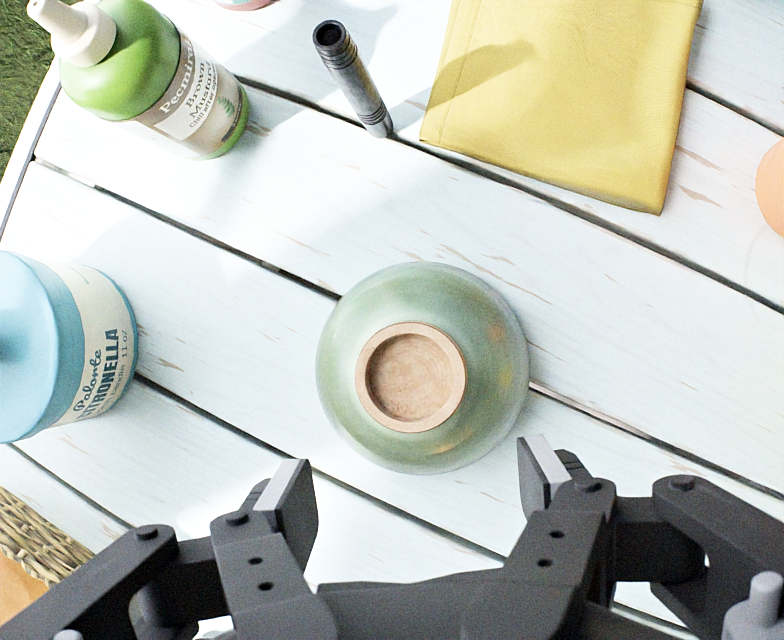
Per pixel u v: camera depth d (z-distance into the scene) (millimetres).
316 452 355
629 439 330
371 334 304
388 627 81
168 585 111
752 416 320
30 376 291
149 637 108
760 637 71
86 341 315
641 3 325
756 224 320
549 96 333
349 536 352
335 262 354
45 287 291
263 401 360
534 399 338
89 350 318
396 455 309
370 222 352
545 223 338
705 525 94
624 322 331
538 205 338
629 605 329
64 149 383
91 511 378
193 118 303
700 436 324
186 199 368
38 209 385
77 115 382
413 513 347
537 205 338
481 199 343
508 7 337
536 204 338
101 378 334
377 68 352
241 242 363
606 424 334
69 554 356
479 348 299
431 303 303
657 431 328
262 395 360
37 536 352
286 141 359
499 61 337
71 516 381
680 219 327
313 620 71
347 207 354
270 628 69
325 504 354
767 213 310
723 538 89
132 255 373
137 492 373
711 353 324
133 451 373
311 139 357
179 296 368
